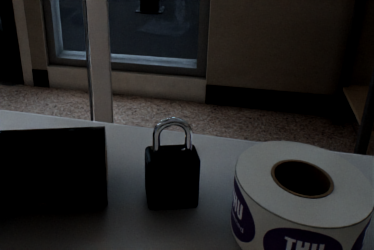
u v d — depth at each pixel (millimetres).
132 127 431
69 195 301
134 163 376
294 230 243
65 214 323
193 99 1901
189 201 317
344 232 237
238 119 1747
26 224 316
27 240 301
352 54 1547
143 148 396
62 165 299
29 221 318
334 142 1563
